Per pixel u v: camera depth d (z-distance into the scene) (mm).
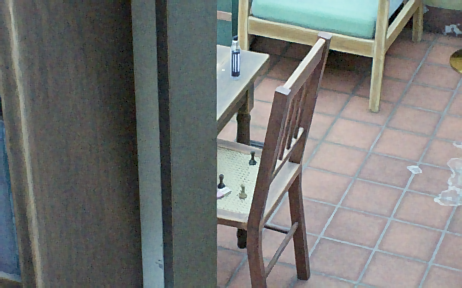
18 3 1311
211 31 1733
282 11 4924
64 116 1471
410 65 5332
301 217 3928
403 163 4668
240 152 3879
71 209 1546
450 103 5056
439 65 5334
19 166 1415
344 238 4260
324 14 4863
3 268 1541
